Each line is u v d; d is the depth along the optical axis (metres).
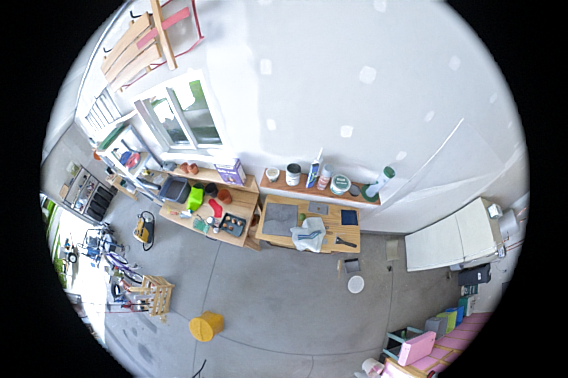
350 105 0.498
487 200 0.471
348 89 0.441
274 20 0.254
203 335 0.792
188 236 1.869
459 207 0.820
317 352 0.926
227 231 1.080
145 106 0.654
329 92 0.475
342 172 0.882
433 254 1.058
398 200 0.999
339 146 0.709
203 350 0.811
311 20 0.240
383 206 1.136
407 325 0.896
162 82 0.454
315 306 1.366
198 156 1.017
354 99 0.469
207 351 0.815
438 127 0.390
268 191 1.313
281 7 0.207
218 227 1.096
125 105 0.543
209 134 3.411
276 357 0.891
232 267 1.665
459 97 0.211
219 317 1.156
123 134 0.670
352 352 0.846
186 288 1.384
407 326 0.884
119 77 0.255
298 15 0.230
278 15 0.235
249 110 0.619
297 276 1.623
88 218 1.149
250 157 0.936
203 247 1.794
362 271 1.602
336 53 0.330
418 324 0.826
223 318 1.199
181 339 0.834
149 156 1.061
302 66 0.403
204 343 0.896
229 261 1.711
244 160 0.976
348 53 0.317
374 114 0.496
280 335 1.118
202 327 0.858
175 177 1.271
